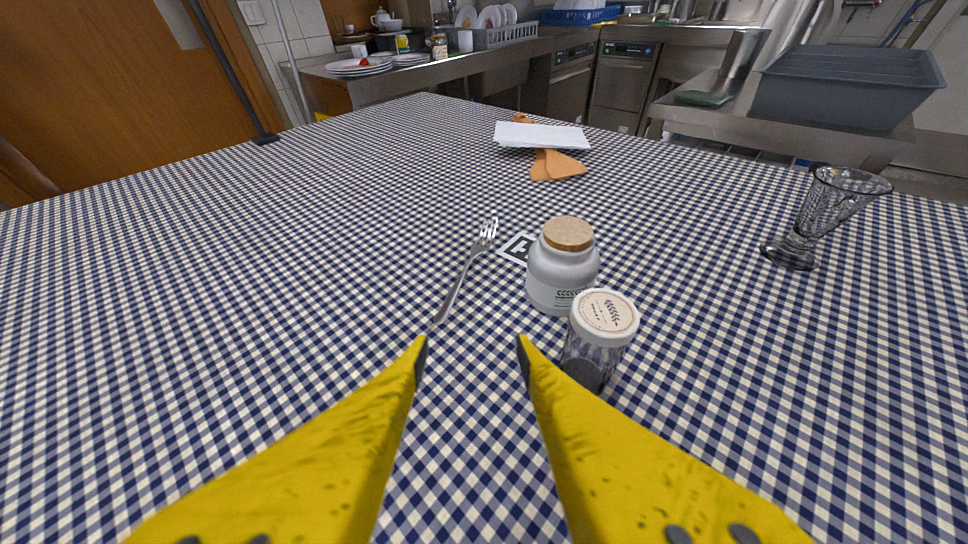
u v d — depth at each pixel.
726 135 0.907
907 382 0.283
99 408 0.302
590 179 0.598
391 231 0.501
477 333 0.346
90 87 1.346
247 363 0.331
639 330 0.339
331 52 1.742
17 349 0.360
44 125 1.305
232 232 0.521
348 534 0.057
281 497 0.060
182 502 0.059
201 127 1.658
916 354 0.303
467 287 0.399
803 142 0.795
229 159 0.763
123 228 0.547
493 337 0.341
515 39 1.906
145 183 0.682
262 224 0.535
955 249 0.408
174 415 0.293
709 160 0.634
